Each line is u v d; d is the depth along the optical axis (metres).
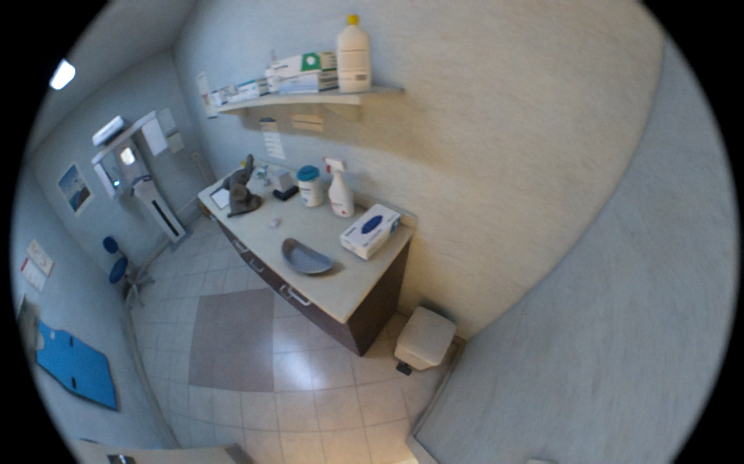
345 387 1.202
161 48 0.607
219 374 1.153
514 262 0.681
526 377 0.413
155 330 1.263
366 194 0.918
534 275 0.652
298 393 1.153
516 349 0.572
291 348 1.362
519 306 0.745
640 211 0.180
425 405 1.112
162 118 1.248
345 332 0.856
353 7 0.331
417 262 1.040
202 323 1.409
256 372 1.215
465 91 0.410
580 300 0.345
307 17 0.396
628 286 0.187
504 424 0.355
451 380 1.077
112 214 1.090
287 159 1.073
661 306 0.089
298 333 1.441
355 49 0.326
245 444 0.838
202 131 1.609
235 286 1.678
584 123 0.262
